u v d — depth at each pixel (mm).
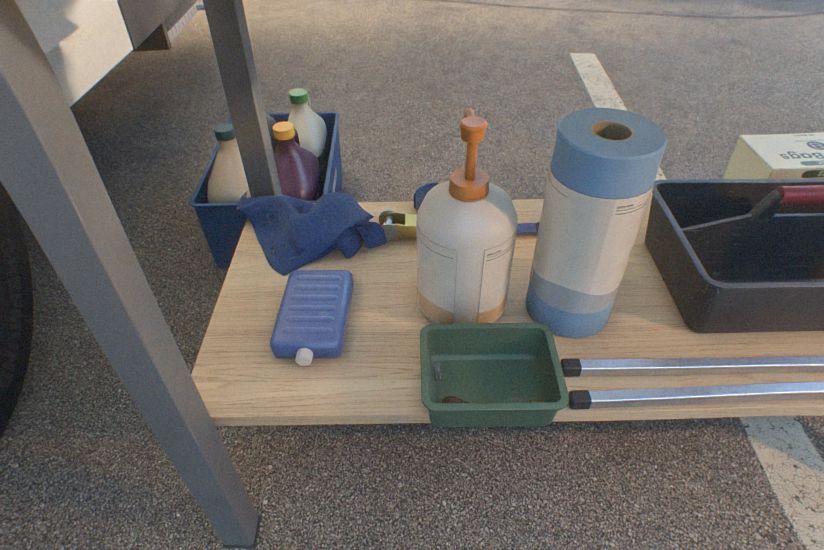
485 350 711
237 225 1189
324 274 801
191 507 862
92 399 1015
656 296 799
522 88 1980
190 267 1287
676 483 877
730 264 792
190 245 1347
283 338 711
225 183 1156
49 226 404
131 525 840
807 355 713
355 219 867
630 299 795
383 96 1950
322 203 894
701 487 871
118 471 908
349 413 661
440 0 2771
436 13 2618
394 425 966
